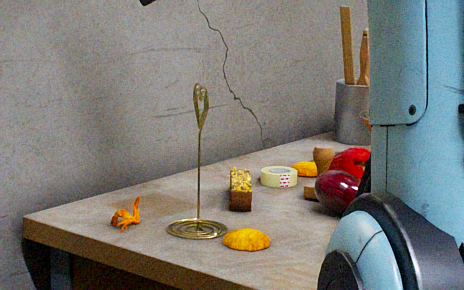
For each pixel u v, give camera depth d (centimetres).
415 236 39.5
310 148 170.3
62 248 124.2
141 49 143.9
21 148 129.1
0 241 129.0
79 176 138.3
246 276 108.3
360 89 171.1
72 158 136.7
